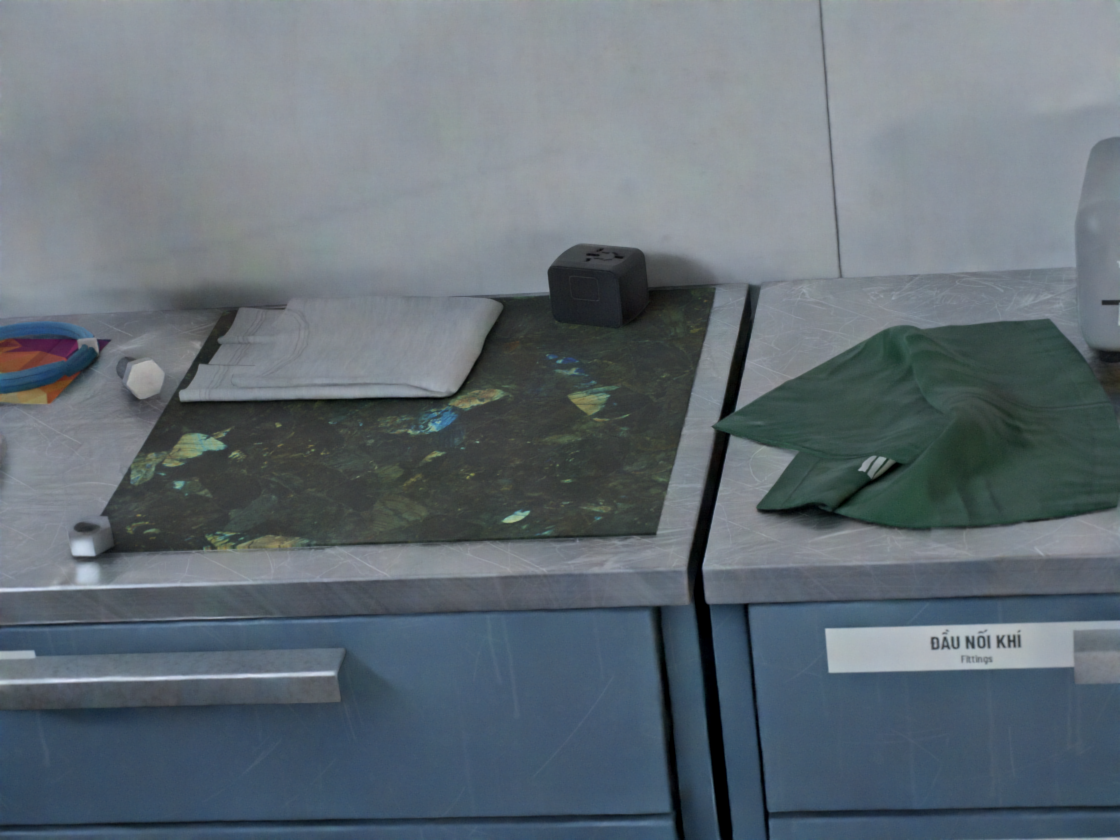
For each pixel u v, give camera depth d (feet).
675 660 6.926
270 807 7.181
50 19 8.177
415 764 7.073
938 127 7.960
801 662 6.815
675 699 6.970
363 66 8.110
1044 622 6.688
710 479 7.223
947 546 6.700
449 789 7.090
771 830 7.016
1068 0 7.767
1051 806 6.887
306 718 7.061
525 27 8.000
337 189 8.272
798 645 6.798
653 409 7.505
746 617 6.857
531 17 7.986
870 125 7.984
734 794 7.057
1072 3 7.769
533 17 7.985
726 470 7.168
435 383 7.682
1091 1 7.760
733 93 7.998
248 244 8.379
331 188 8.273
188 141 8.273
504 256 8.288
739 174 8.093
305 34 8.094
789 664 6.822
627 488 7.119
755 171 8.083
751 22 7.909
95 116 8.279
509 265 8.298
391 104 8.145
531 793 7.063
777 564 6.715
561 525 6.981
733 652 6.897
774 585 6.734
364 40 8.078
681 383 7.629
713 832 7.109
